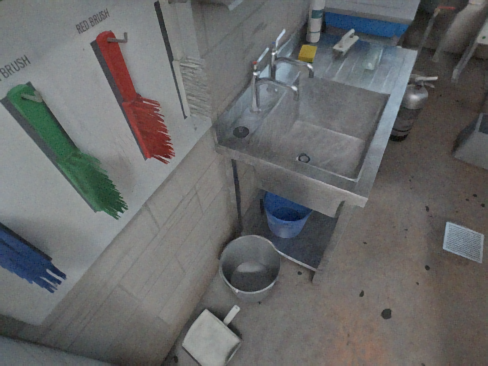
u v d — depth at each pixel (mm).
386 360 1353
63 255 583
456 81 2587
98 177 548
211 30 804
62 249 575
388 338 1407
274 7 1099
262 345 1424
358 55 1353
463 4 2256
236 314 1520
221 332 1468
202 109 735
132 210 729
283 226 1387
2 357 463
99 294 782
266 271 1646
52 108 457
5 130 408
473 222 1752
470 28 2673
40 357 580
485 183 1917
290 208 1656
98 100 527
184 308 1403
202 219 1214
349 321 1465
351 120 1333
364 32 1450
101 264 746
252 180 1635
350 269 1627
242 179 1479
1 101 391
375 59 1233
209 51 831
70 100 479
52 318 660
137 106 591
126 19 517
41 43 409
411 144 2169
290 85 981
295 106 1406
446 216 1788
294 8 1279
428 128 2260
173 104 723
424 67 2759
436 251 1657
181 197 992
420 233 1731
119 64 517
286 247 1518
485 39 2273
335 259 1667
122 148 623
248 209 1675
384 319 1460
